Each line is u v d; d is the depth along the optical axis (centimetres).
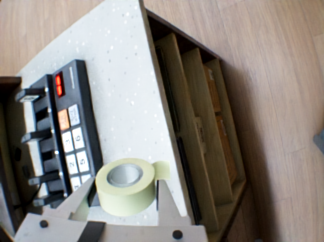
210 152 97.7
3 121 75.3
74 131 54.6
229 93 132.7
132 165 24.7
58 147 56.3
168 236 14.1
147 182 22.0
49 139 57.4
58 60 61.6
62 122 56.1
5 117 75.7
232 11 128.9
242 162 122.3
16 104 71.6
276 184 124.3
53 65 62.5
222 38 132.4
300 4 112.4
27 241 12.3
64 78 55.9
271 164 125.1
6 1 233.0
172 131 51.3
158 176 25.4
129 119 53.1
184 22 140.9
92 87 56.9
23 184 72.6
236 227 81.1
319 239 112.6
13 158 74.5
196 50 97.7
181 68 75.5
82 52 57.8
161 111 49.9
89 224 14.4
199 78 97.9
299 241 118.7
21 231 12.9
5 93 70.6
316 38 110.4
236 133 132.5
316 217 114.3
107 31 54.4
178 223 16.1
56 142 56.1
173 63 76.2
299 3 112.6
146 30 51.1
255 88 126.7
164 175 25.4
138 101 51.9
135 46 51.5
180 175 50.0
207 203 74.1
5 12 230.8
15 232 54.4
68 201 18.7
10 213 54.9
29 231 13.1
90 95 57.3
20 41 210.3
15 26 215.6
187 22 140.1
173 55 76.1
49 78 57.3
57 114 57.9
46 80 56.6
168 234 14.3
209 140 97.6
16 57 213.7
